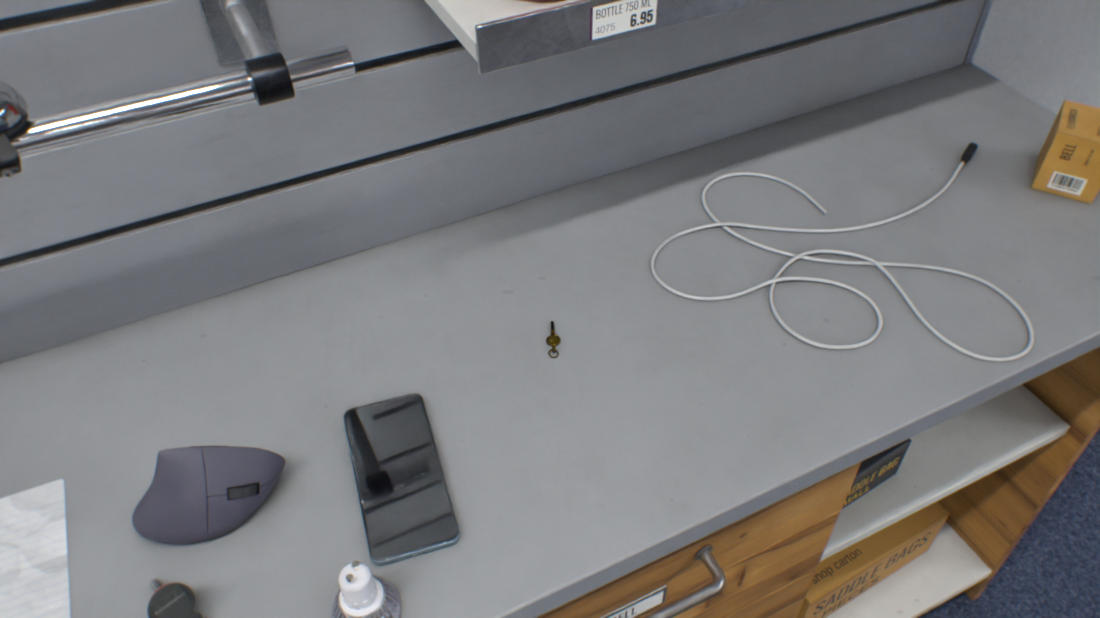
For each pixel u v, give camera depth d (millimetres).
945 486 1141
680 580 793
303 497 703
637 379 790
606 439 743
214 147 767
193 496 654
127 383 789
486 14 655
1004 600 1532
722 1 697
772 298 858
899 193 984
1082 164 944
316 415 762
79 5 658
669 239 923
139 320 846
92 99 693
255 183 808
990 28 1218
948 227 941
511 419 758
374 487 699
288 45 739
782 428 750
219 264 847
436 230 940
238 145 776
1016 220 949
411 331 834
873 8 1036
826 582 1314
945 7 1094
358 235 901
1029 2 1221
